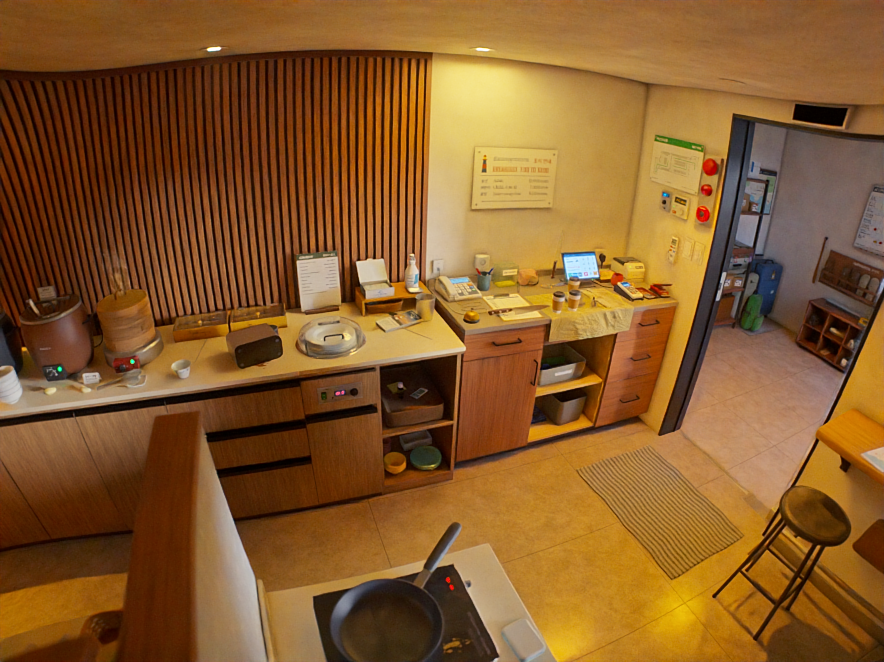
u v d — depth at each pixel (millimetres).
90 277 2015
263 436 2074
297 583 1977
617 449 2912
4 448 1610
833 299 4055
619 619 1839
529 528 2347
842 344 3747
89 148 1755
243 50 1715
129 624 412
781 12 636
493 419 2615
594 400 2938
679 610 1846
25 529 1806
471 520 2392
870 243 3569
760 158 4231
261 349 1979
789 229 4469
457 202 2564
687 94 2339
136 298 1864
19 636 835
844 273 3820
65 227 1868
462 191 2544
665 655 1646
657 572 2059
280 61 1923
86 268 1985
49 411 1617
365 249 2521
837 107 1530
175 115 1856
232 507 2190
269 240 2299
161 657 386
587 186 2798
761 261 4666
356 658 852
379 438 2333
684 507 2435
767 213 4598
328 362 2037
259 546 2141
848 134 1534
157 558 498
